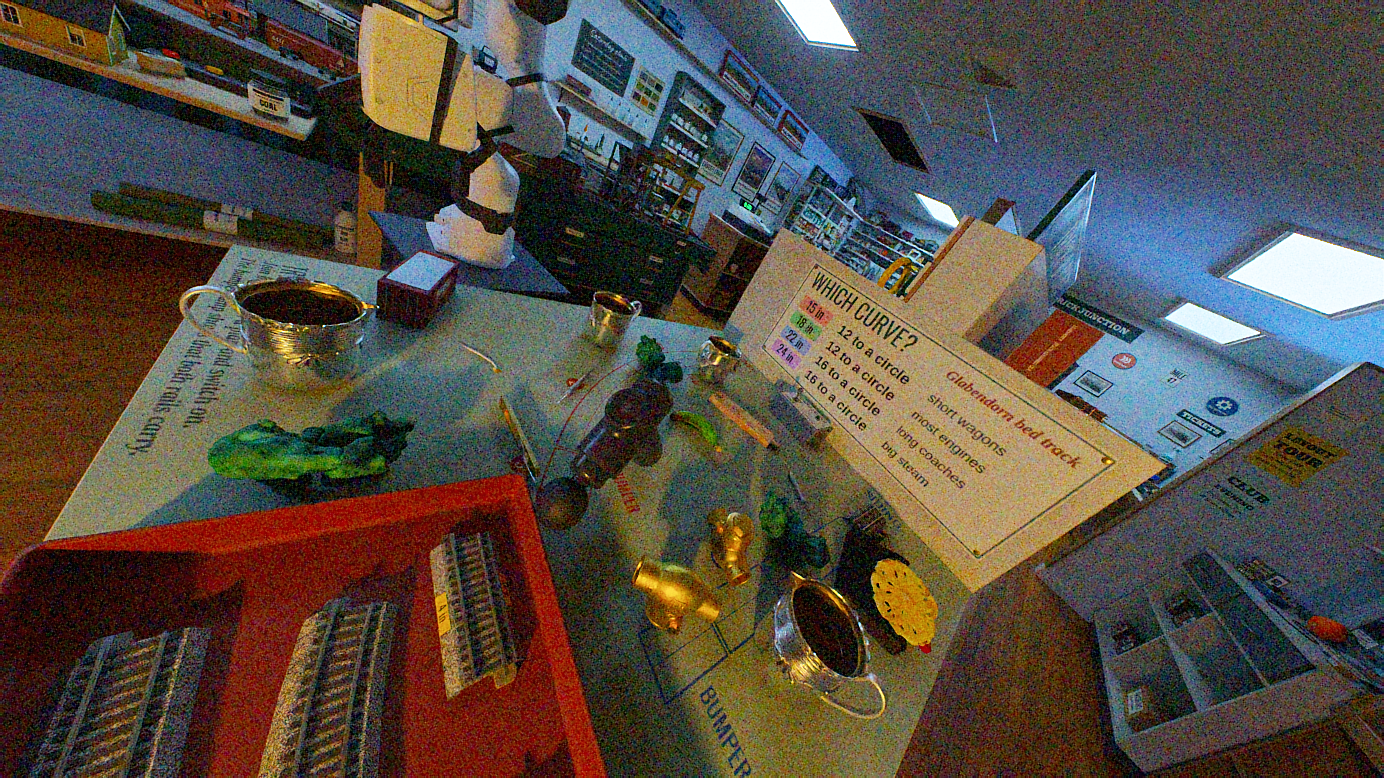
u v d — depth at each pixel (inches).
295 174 66.09
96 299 40.91
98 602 7.01
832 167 254.61
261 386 12.08
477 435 14.77
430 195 92.44
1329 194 66.50
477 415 15.56
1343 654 52.78
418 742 7.70
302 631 8.06
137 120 55.70
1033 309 33.70
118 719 5.97
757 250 150.97
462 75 14.84
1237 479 81.36
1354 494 70.92
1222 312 136.06
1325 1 43.23
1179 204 94.25
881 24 96.04
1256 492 79.42
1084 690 72.85
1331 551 72.42
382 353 15.68
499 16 25.70
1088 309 212.49
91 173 43.15
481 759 7.94
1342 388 72.44
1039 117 94.67
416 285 17.30
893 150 177.77
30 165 39.66
